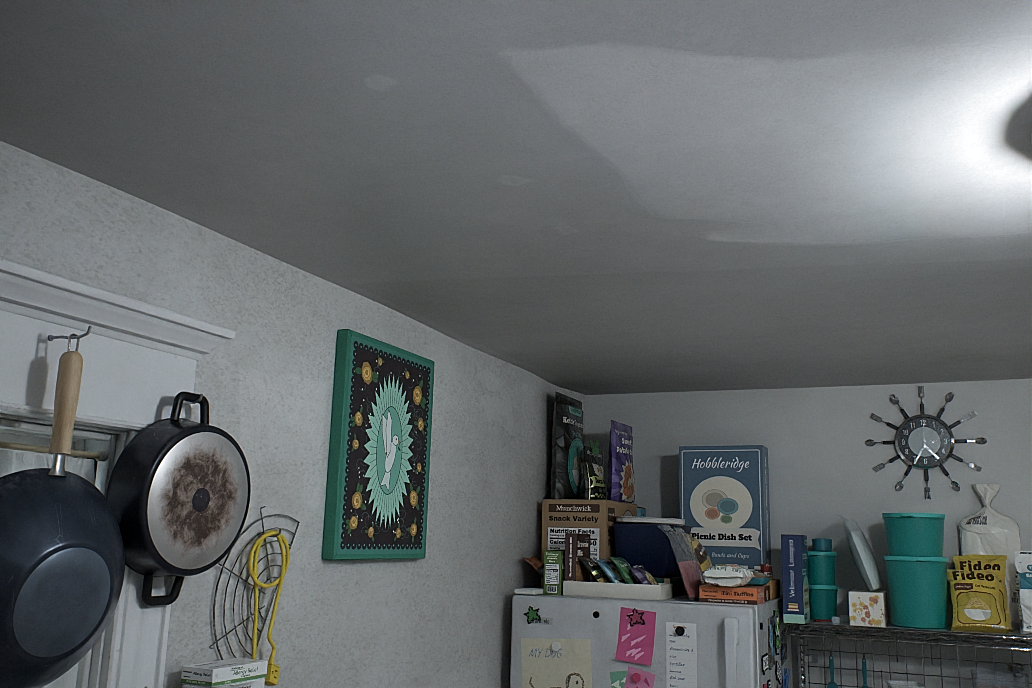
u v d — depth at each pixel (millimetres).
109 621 1445
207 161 1474
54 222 1491
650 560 2996
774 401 3452
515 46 1082
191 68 1165
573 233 1749
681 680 2622
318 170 1496
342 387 2153
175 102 1262
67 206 1515
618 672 2699
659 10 999
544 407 3356
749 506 3204
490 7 1006
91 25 1074
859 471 3282
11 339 1384
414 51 1103
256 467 1903
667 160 1390
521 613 2858
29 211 1450
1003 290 2054
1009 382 3142
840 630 2920
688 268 1937
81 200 1542
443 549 2605
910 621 2871
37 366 1422
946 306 2217
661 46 1069
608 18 1017
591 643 2749
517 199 1588
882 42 1042
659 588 2776
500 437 2996
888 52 1062
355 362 2196
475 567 2779
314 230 1806
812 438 3370
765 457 3277
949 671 3046
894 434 3259
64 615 1324
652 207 1592
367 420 2228
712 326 2487
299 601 2005
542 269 2000
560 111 1242
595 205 1597
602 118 1258
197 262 1782
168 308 1706
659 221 1659
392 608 2344
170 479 1547
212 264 1819
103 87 1225
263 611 1896
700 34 1041
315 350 2111
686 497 3300
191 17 1050
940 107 1200
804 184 1459
